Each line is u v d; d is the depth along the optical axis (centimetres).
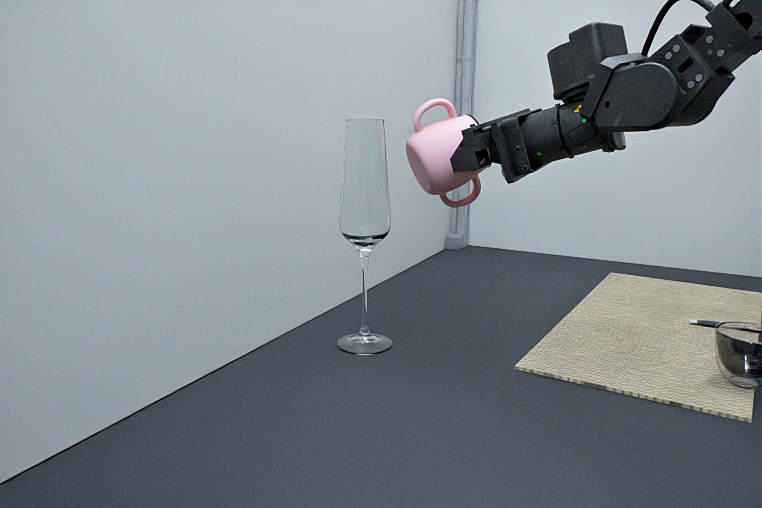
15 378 48.0
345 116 86.8
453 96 121.8
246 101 68.1
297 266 80.4
